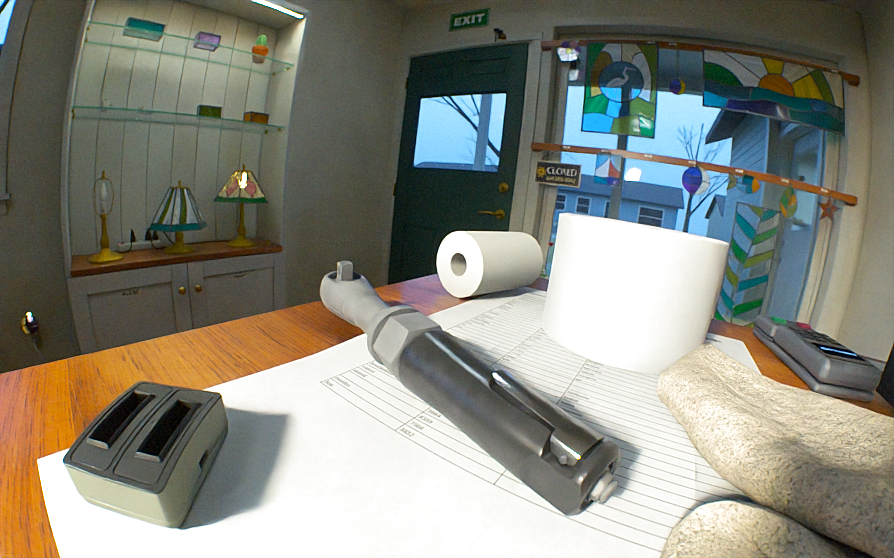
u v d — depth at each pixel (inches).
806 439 3.79
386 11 81.07
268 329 9.36
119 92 37.03
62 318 36.38
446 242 15.14
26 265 30.03
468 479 4.92
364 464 4.98
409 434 5.90
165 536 2.71
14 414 3.05
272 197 62.54
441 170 86.97
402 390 7.34
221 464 4.23
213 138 54.46
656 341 8.69
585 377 8.66
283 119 58.31
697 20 48.55
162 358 6.62
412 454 5.38
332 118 78.03
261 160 63.93
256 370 7.15
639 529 3.82
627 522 3.98
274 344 8.54
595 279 9.45
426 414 6.58
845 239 39.57
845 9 28.98
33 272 31.24
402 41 88.18
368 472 4.82
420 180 90.87
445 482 4.82
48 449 2.92
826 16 32.37
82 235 37.60
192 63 46.14
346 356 8.52
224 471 4.12
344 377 7.53
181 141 49.31
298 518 3.69
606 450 4.01
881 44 23.92
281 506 3.81
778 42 40.85
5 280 26.89
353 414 6.25
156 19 37.35
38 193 30.15
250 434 5.08
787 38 38.92
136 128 41.59
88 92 32.51
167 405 4.08
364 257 98.88
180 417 4.23
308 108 71.61
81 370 5.10
